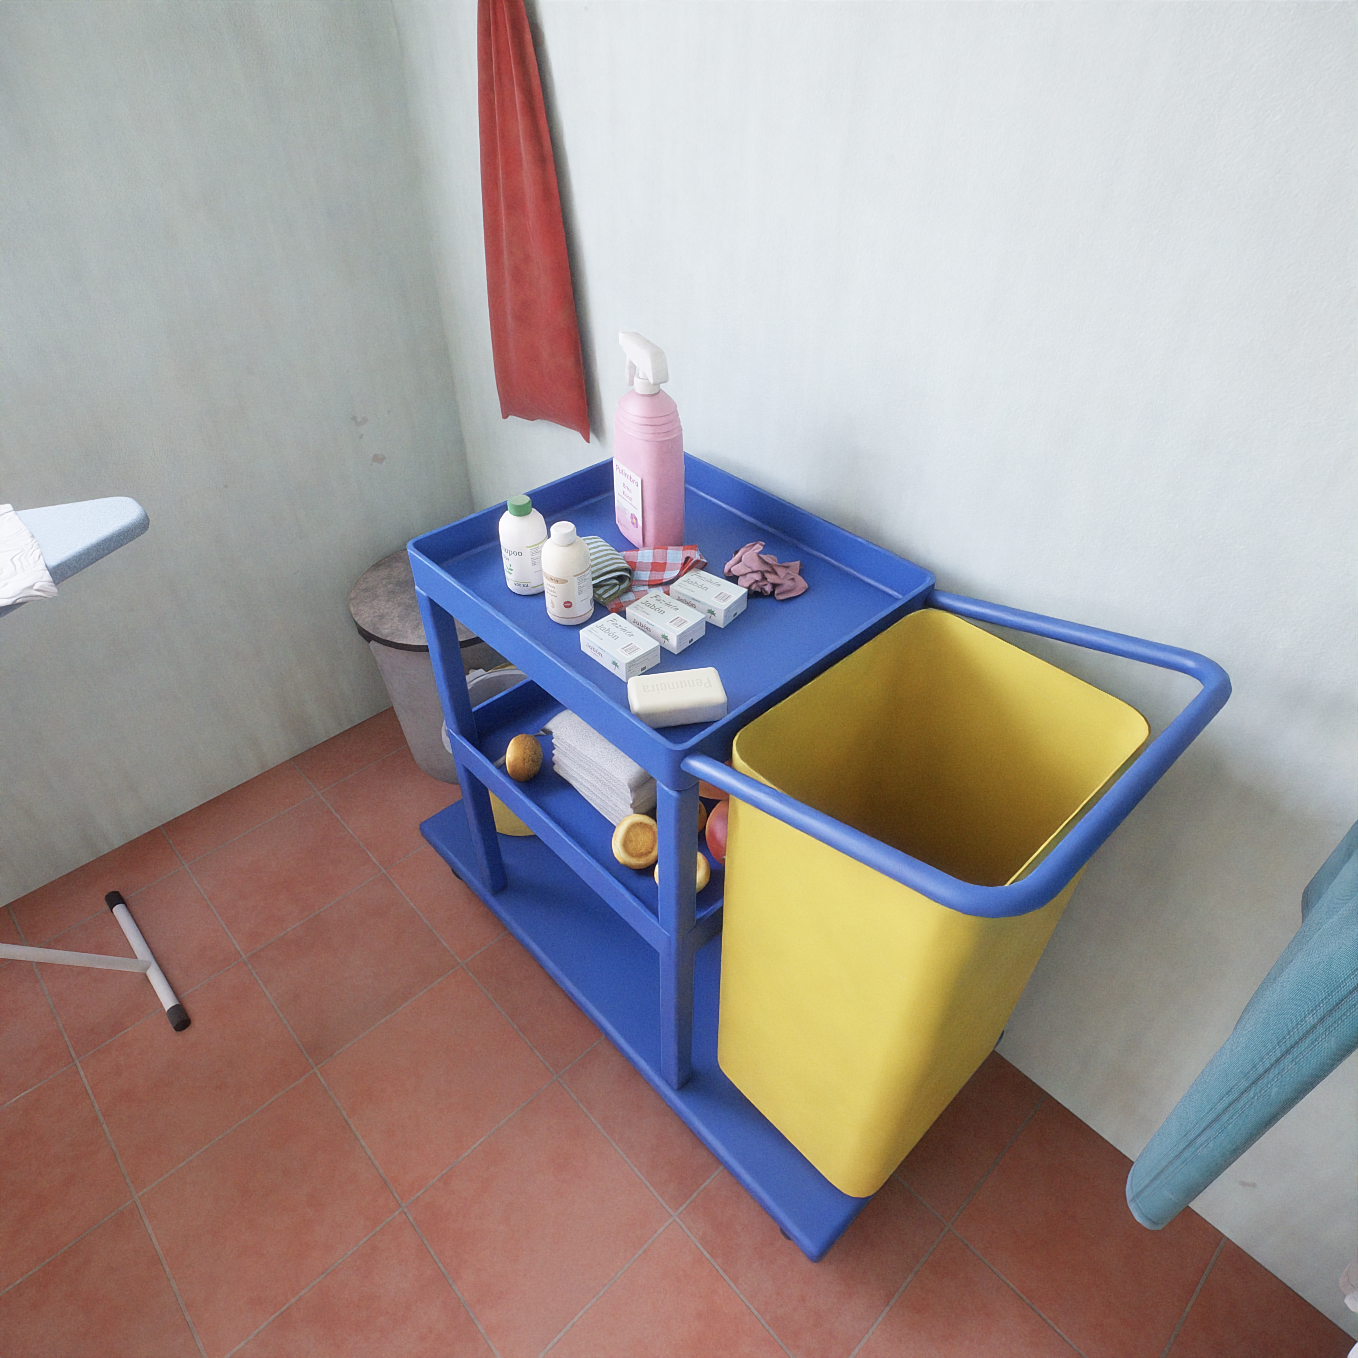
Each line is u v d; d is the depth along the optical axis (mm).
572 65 1275
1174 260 831
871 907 830
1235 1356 1249
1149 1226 673
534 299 1507
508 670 1700
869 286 1081
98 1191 1404
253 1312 1283
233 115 1436
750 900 999
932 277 1016
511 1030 1610
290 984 1677
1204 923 1137
